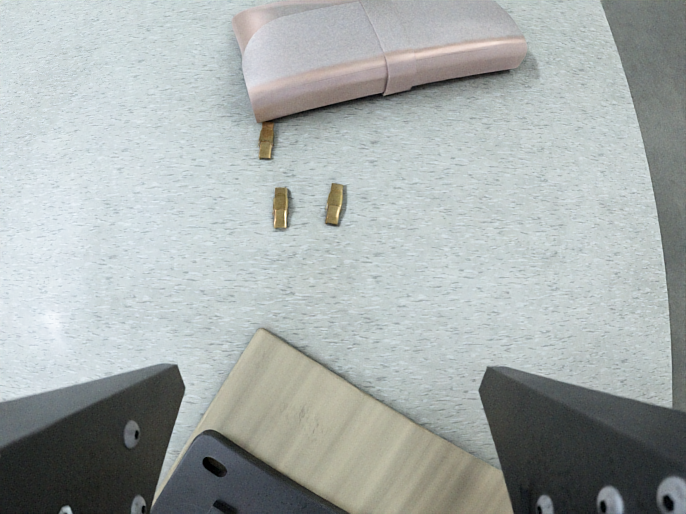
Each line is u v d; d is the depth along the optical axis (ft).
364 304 0.775
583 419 0.211
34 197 0.788
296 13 0.760
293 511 0.649
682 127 4.271
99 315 0.753
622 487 0.167
